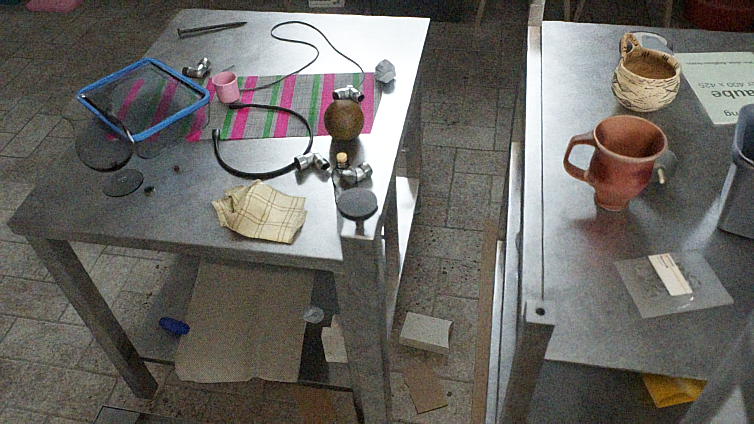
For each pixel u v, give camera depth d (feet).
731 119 3.212
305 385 4.723
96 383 4.823
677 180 2.923
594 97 3.419
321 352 4.380
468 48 8.083
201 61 4.161
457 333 5.011
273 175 3.424
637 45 3.236
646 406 3.157
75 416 4.629
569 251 2.643
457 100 7.274
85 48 8.549
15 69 8.247
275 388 4.732
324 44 4.396
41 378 4.873
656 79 3.350
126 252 5.795
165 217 3.233
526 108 3.376
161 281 5.529
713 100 3.335
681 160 3.022
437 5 8.401
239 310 4.669
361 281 2.364
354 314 2.538
